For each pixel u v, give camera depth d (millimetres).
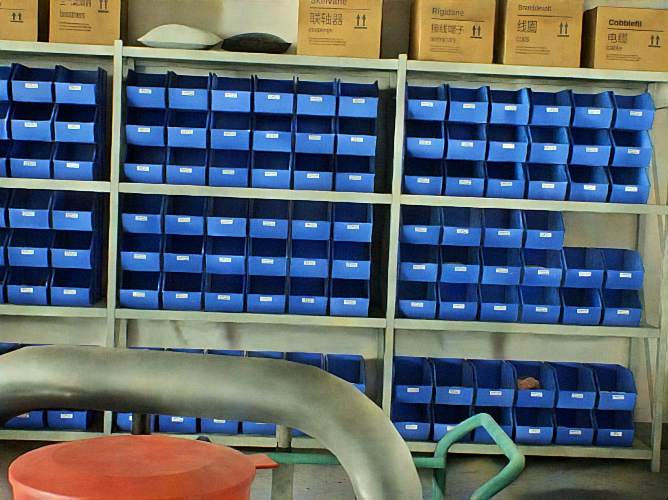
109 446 1239
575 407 5904
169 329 6233
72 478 1120
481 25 5809
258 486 5295
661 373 5853
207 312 5725
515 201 5755
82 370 444
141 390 439
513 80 6177
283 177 5703
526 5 5788
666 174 6297
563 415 6231
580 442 5912
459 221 6122
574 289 6170
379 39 5740
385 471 426
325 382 433
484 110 5726
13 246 5768
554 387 5871
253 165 5801
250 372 435
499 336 6321
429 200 5735
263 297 5750
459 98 6066
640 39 5813
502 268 5795
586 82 6196
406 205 6108
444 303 5796
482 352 6323
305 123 6041
